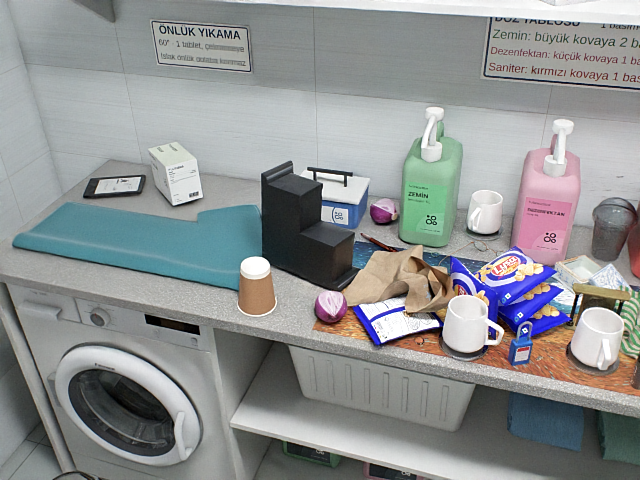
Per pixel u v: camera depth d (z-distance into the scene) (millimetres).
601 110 1506
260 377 1792
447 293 1345
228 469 1820
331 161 1816
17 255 1623
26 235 1651
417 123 1670
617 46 1417
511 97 1556
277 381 1778
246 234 1662
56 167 2173
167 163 1743
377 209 1666
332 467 1945
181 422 1649
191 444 1740
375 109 1686
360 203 1660
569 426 1569
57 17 1844
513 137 1609
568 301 1420
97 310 1586
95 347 1676
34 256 1618
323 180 1718
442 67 1570
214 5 1670
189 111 1876
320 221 1504
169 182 1750
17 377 2163
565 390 1204
